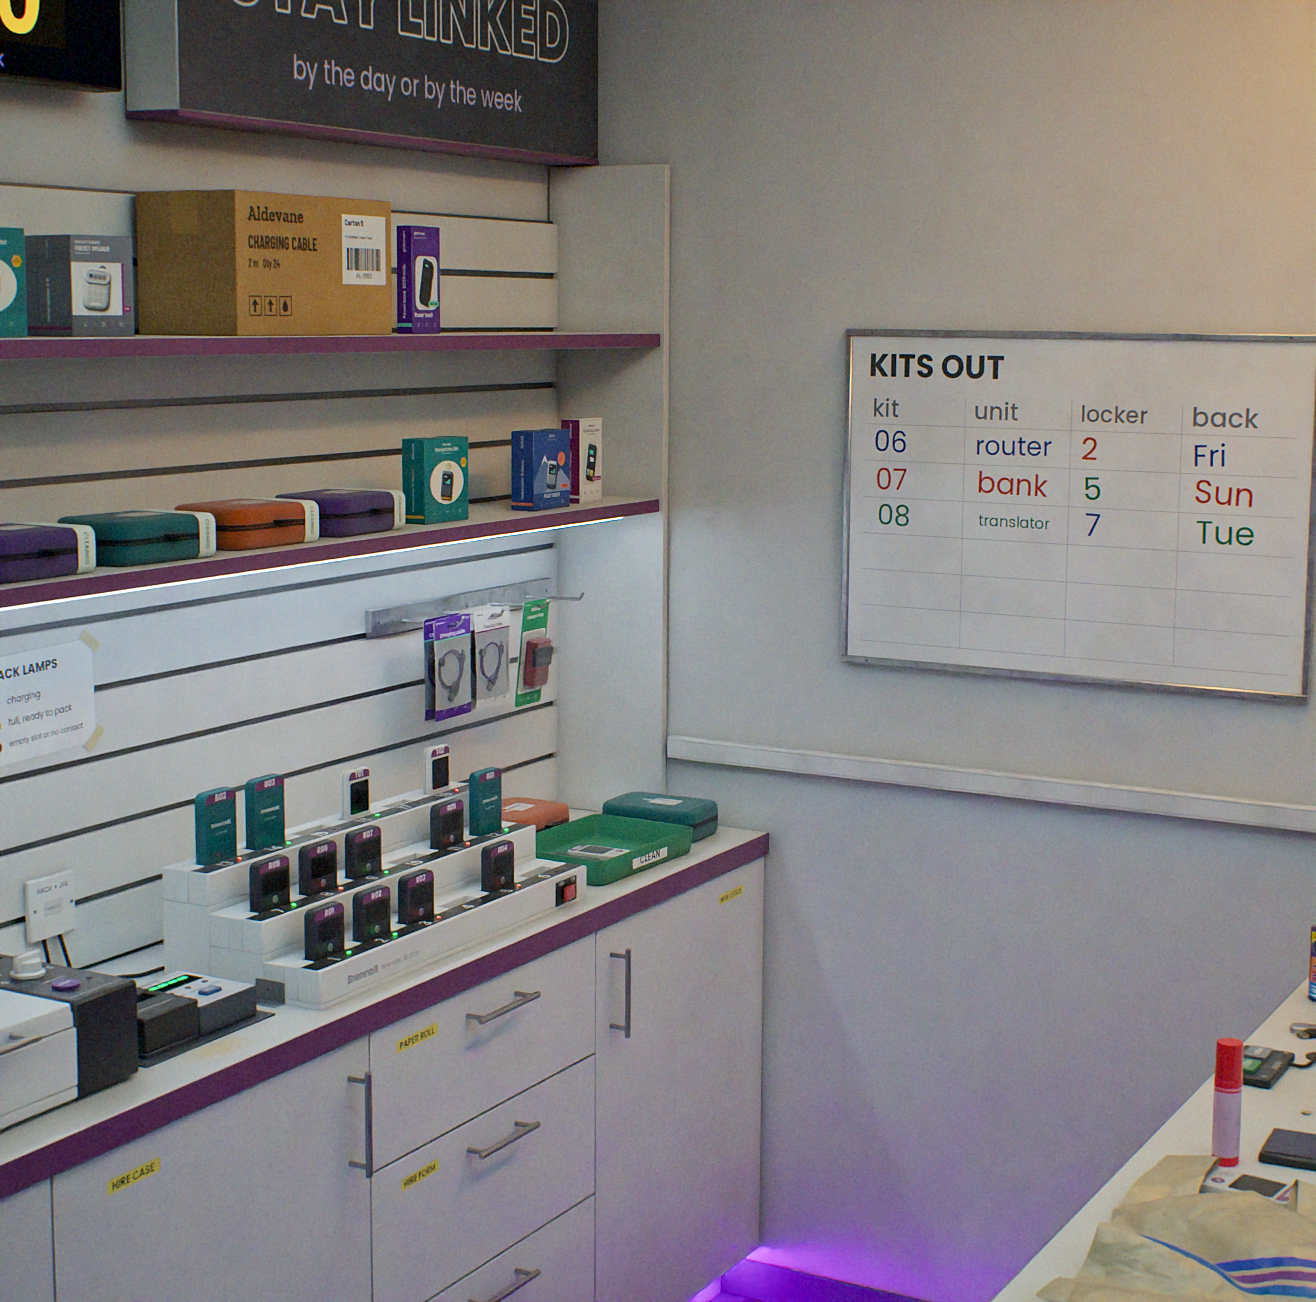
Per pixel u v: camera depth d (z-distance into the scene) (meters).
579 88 4.076
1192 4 3.605
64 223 3.097
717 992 4.024
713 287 4.073
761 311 4.033
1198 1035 3.796
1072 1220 2.327
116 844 3.275
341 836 3.396
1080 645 3.805
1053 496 3.797
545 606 4.001
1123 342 3.710
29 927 3.123
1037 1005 3.930
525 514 3.806
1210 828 3.745
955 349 3.852
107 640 3.229
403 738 3.879
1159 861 3.794
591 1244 3.693
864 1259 4.152
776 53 3.962
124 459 3.232
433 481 3.616
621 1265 3.787
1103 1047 3.880
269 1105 2.930
